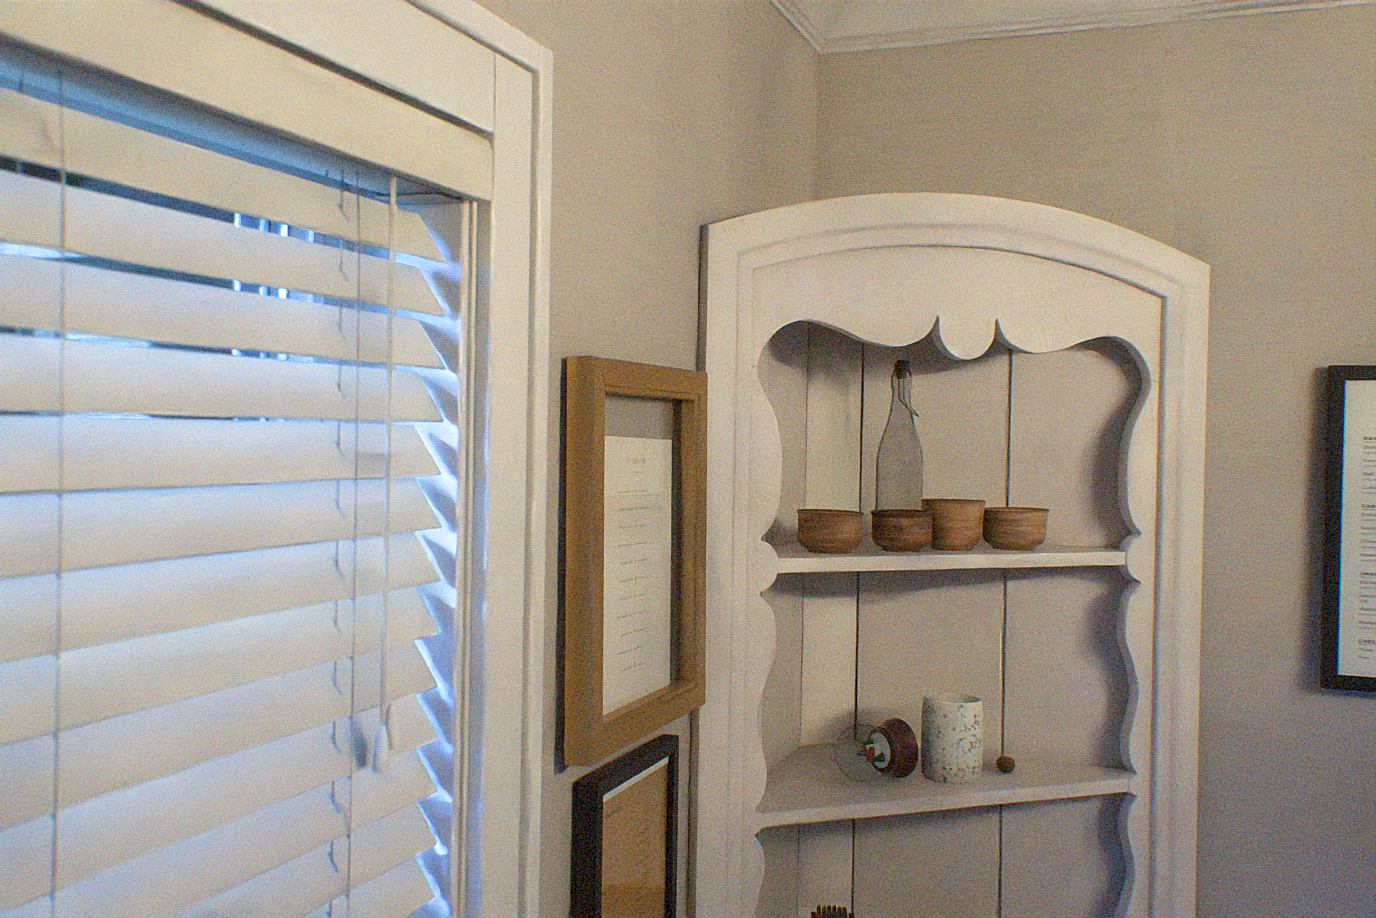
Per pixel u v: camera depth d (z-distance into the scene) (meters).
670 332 1.564
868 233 1.725
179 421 0.867
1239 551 1.930
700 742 1.644
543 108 1.193
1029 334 1.837
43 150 0.735
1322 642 1.864
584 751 1.285
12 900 0.725
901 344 1.762
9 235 0.711
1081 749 1.995
